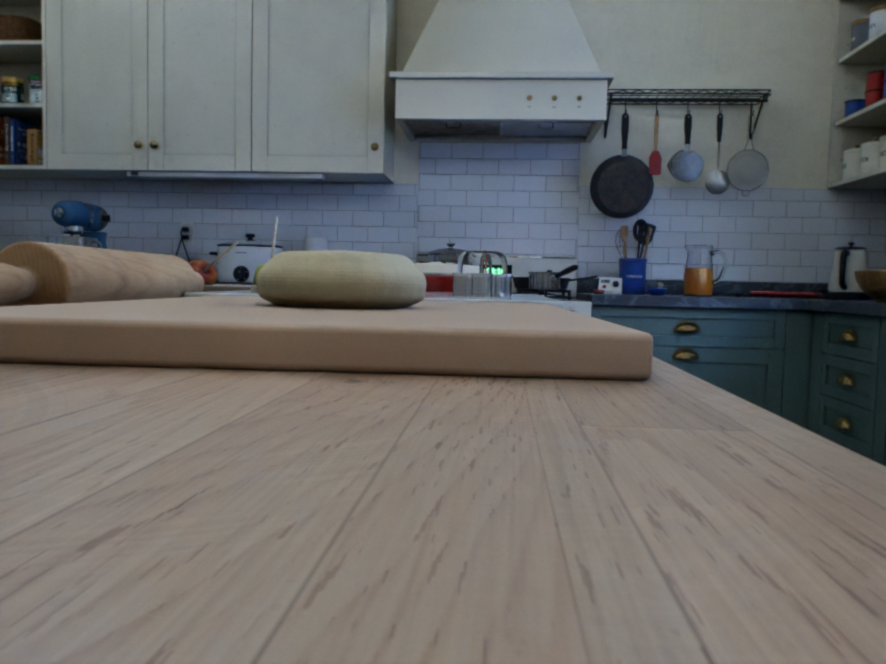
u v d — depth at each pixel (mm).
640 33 3503
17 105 3431
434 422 187
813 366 2926
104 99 3393
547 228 3584
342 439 165
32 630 74
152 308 387
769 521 114
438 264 1414
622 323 3010
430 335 280
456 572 91
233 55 3334
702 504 122
